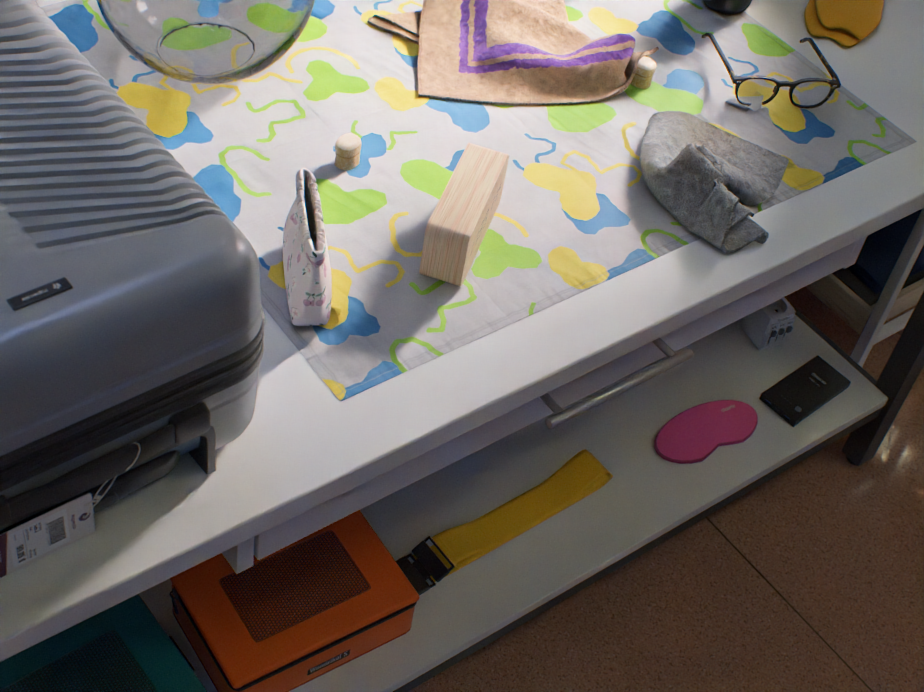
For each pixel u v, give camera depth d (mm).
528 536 1950
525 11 1728
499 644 2037
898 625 2144
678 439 2089
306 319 1365
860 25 1847
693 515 2028
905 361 2159
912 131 1730
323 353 1365
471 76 1686
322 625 1724
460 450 1459
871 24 1853
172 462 1215
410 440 1306
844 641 2112
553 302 1451
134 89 1601
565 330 1427
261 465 1266
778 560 2199
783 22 1860
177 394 1146
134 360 1091
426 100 1653
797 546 2222
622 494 2020
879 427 2260
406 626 1806
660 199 1563
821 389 2189
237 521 1222
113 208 1137
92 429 1110
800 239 1567
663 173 1555
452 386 1357
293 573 1769
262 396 1320
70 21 1672
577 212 1551
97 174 1164
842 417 2174
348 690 1758
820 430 2151
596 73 1684
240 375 1185
